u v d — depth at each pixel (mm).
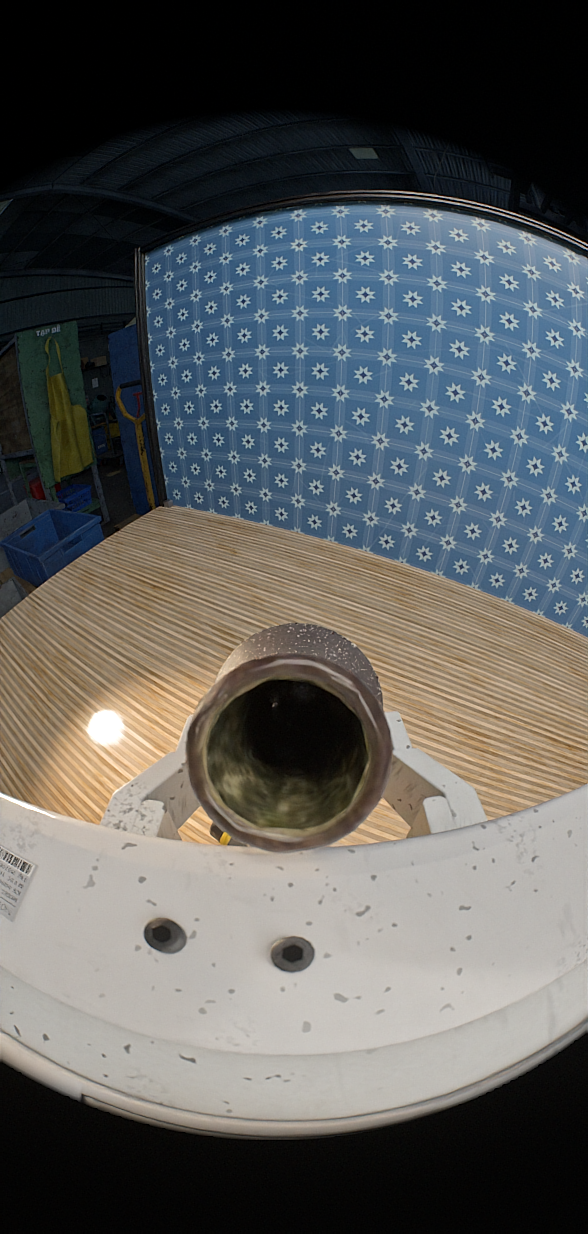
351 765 52
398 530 599
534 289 175
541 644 467
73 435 1960
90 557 681
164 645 484
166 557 661
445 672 437
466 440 426
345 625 510
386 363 408
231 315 448
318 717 242
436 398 407
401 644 479
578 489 350
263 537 708
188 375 581
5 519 1910
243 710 69
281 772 74
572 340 199
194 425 664
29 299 3662
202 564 637
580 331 176
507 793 296
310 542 691
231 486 730
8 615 543
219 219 266
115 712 397
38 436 1773
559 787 283
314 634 123
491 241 146
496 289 217
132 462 2447
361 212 201
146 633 503
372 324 369
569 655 443
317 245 286
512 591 535
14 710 385
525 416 340
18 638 495
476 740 355
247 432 620
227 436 647
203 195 2067
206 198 2188
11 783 303
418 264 250
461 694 408
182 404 638
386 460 525
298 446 591
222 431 644
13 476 2438
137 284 427
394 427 478
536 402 314
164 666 455
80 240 2613
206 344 513
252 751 76
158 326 513
